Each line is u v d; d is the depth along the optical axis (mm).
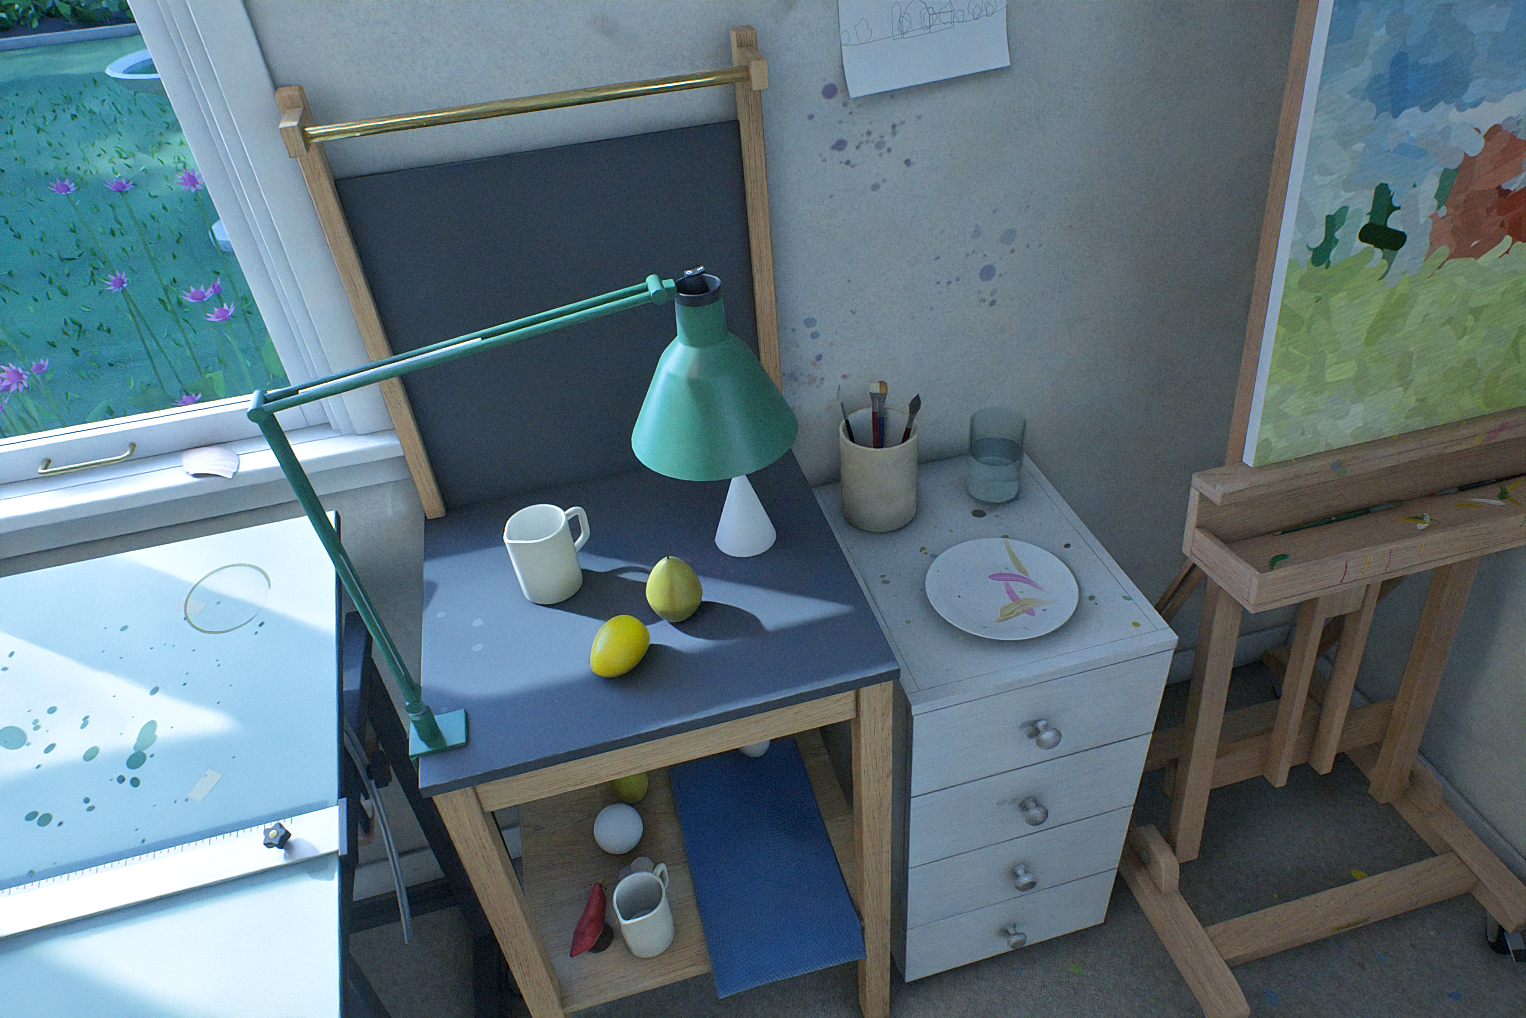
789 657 1124
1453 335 1225
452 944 1776
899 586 1377
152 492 1242
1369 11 994
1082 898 1619
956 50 1217
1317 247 1113
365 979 1042
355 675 1274
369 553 1429
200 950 928
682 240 1245
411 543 1438
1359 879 1759
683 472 873
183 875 960
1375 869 1773
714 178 1209
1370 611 1473
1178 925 1593
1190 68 1318
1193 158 1399
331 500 1364
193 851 974
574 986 1379
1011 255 1415
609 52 1123
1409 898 1609
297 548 1202
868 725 1162
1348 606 1460
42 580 1173
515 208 1169
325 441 1300
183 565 1187
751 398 870
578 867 1523
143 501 1246
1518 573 1571
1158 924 1616
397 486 1377
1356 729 1658
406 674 1016
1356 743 1677
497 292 1222
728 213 1239
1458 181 1118
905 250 1366
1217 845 1829
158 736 1056
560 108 1145
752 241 1253
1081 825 1482
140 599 1158
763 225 1241
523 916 1208
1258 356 1193
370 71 1073
